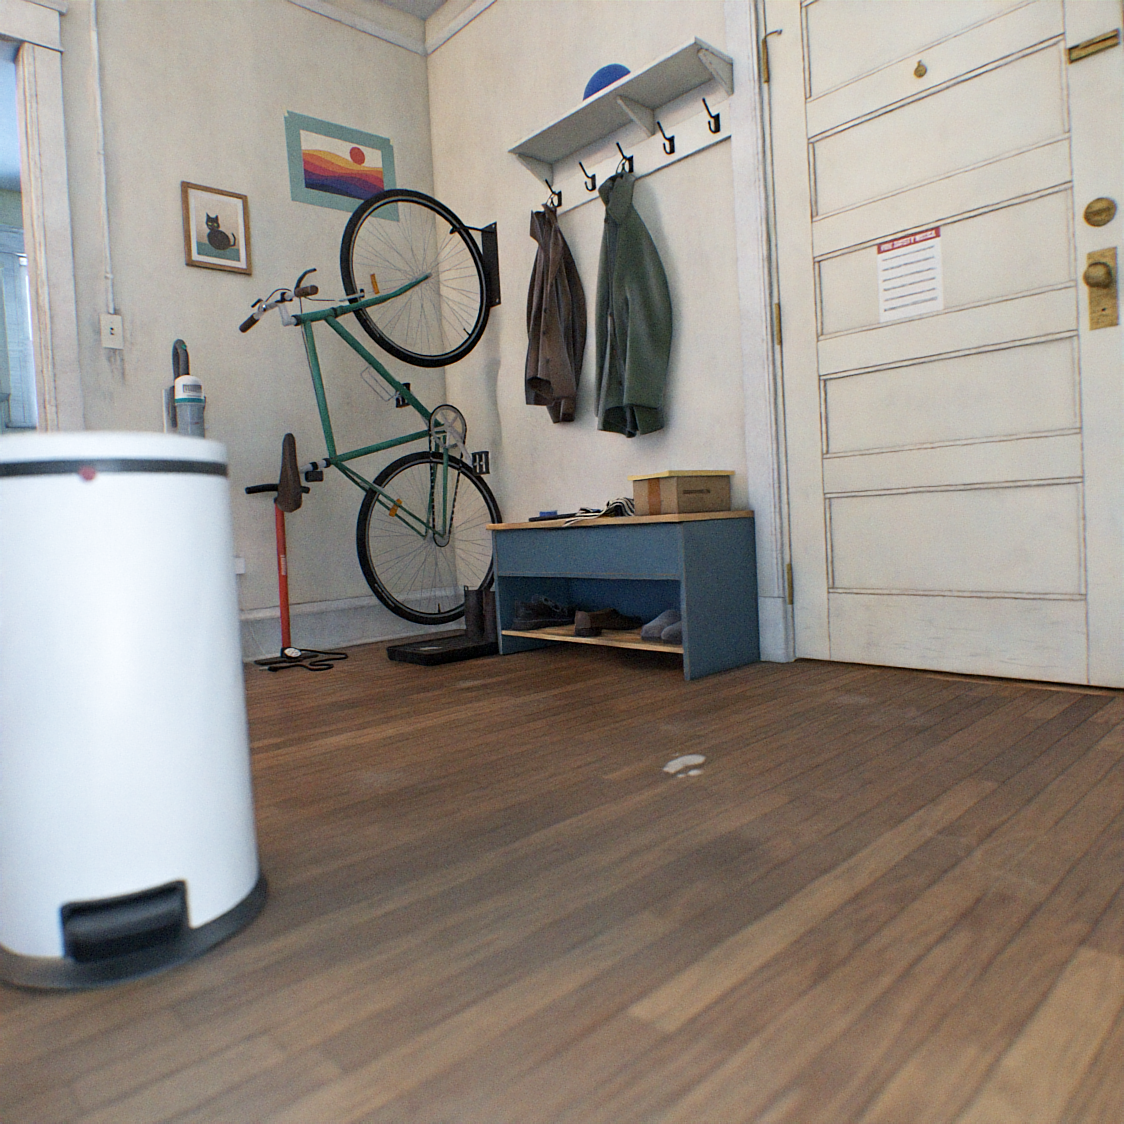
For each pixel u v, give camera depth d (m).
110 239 2.712
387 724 1.939
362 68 3.371
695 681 2.240
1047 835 1.093
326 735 1.864
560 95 2.992
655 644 2.361
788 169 2.336
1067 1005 0.724
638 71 2.448
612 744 1.664
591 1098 0.645
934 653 2.124
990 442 1.987
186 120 2.883
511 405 3.322
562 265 2.933
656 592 2.772
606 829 1.211
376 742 1.779
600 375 2.731
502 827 1.241
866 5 2.142
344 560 3.305
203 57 2.923
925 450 2.105
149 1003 0.809
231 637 1.014
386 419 3.443
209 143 2.939
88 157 2.666
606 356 2.703
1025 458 1.930
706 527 2.307
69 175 2.627
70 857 0.870
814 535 2.358
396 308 3.480
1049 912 0.890
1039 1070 0.643
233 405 2.998
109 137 2.709
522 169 3.174
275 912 0.997
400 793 1.427
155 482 0.908
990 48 1.917
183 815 0.926
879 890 0.968
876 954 0.829
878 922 0.893
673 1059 0.687
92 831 0.874
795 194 2.325
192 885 0.932
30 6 2.530
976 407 2.015
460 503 3.630
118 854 0.883
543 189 3.094
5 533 0.856
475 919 0.954
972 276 1.999
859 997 0.758
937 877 0.992
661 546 2.297
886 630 2.217
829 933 0.877
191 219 2.881
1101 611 1.833
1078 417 1.843
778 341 2.380
